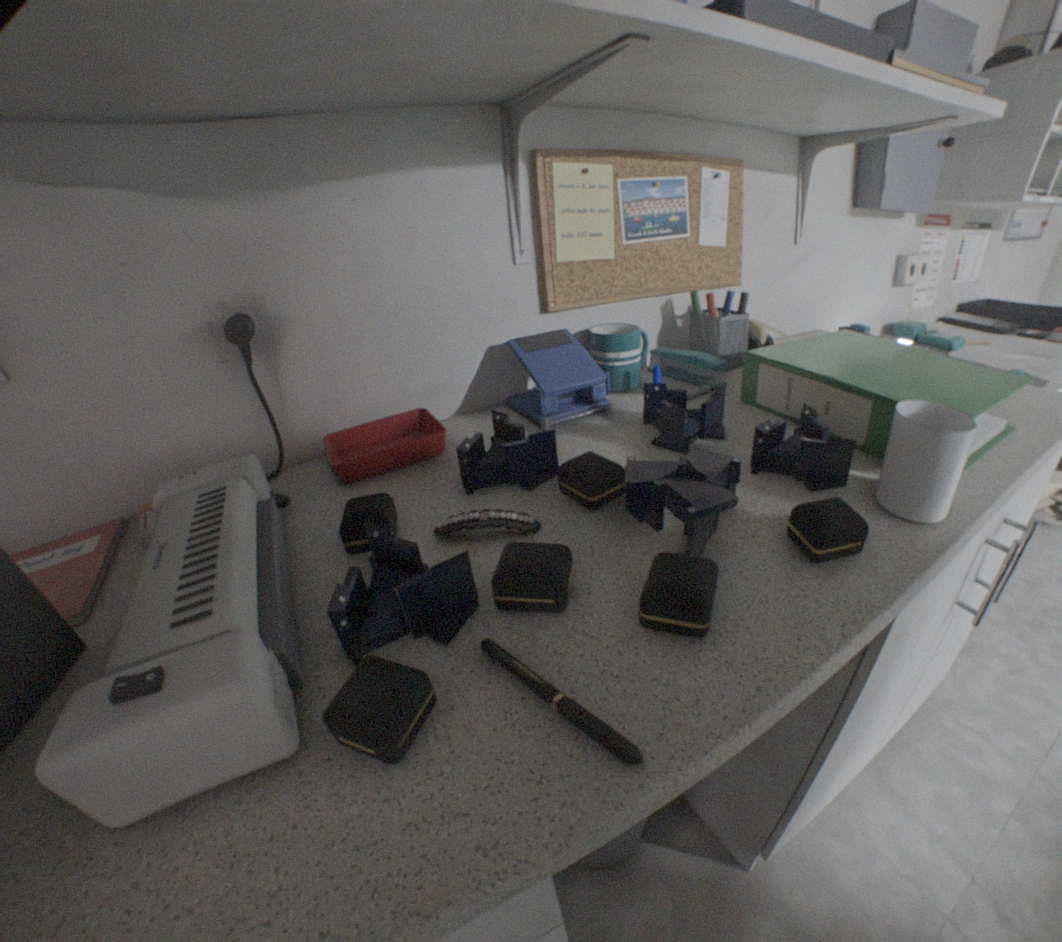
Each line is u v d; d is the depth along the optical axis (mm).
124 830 225
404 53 353
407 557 382
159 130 416
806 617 341
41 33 251
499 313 713
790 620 340
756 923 751
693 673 311
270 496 502
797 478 507
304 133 484
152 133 414
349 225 559
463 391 737
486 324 711
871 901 755
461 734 284
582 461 499
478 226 642
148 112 381
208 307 513
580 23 328
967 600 705
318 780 255
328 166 515
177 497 419
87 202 410
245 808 237
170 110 384
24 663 294
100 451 504
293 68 344
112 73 307
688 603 325
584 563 421
